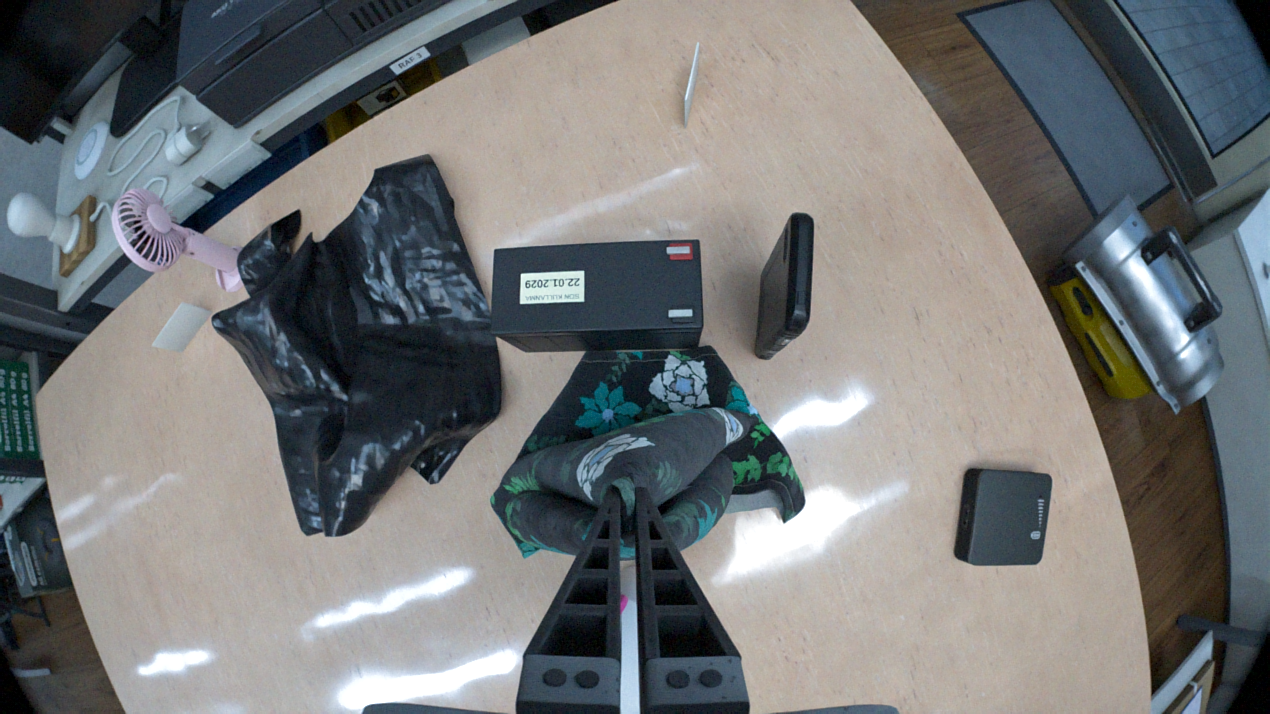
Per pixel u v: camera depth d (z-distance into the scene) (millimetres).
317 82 518
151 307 538
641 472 195
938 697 410
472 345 487
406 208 479
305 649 463
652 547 145
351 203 527
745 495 449
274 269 489
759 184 494
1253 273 739
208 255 466
